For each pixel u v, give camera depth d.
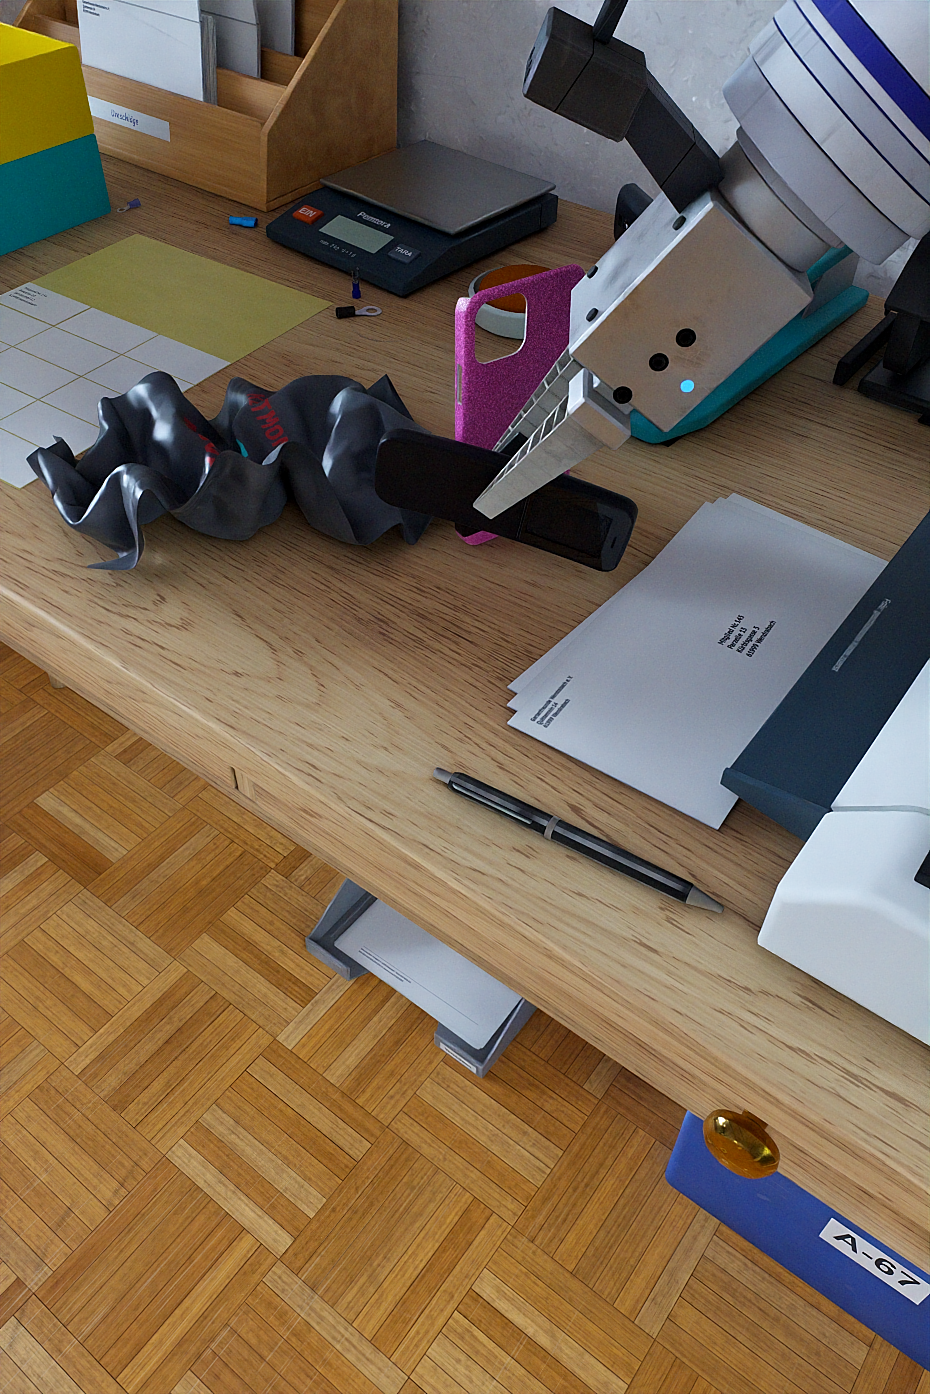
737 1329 1.005
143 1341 0.989
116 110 0.993
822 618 0.578
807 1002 0.425
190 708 0.529
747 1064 0.406
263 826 1.399
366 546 0.619
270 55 0.956
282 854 1.369
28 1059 1.174
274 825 0.645
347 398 0.629
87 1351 0.983
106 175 0.992
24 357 0.759
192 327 0.794
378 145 1.013
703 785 0.496
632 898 0.457
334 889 1.334
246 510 0.584
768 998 0.425
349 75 0.946
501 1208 1.076
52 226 0.896
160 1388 0.964
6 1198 1.074
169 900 1.318
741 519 0.638
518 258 0.886
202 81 0.946
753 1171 0.456
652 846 0.476
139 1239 1.050
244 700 0.533
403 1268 1.036
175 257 0.875
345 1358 0.983
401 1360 0.982
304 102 0.919
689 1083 0.512
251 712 0.527
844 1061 0.408
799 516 0.647
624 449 0.694
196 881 1.338
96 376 0.743
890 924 0.381
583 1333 1.000
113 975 1.246
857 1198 0.478
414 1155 1.110
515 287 0.526
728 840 0.479
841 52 0.373
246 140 0.919
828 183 0.392
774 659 0.555
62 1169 1.094
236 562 0.607
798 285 0.435
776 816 0.457
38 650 0.715
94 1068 1.169
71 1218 1.062
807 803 0.444
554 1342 0.995
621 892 0.459
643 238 0.459
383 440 0.534
